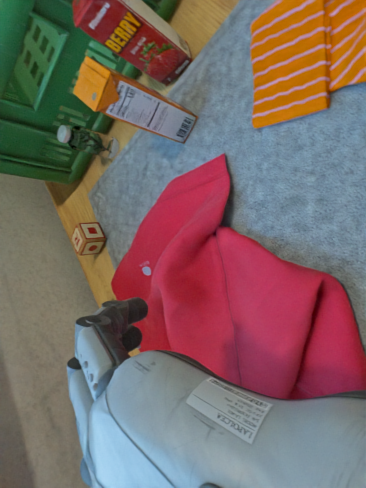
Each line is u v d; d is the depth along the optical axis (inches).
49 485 12.83
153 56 13.58
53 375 15.74
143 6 12.59
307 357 10.46
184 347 12.65
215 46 13.48
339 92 10.29
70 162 18.78
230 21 13.03
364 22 9.65
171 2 14.67
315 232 10.65
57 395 15.24
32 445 13.35
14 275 18.15
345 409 2.64
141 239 15.18
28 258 19.51
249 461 2.68
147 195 15.94
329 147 10.44
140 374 3.57
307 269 10.04
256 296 10.87
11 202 21.74
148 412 3.25
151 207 15.73
